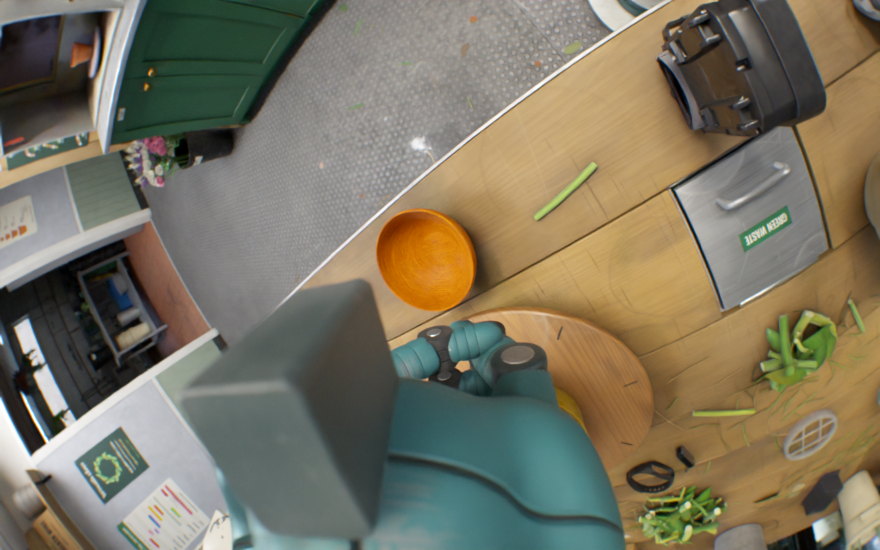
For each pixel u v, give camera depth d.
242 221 1.925
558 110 0.298
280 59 1.366
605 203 0.315
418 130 1.283
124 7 0.532
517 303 0.395
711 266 0.291
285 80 1.419
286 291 1.986
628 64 0.255
